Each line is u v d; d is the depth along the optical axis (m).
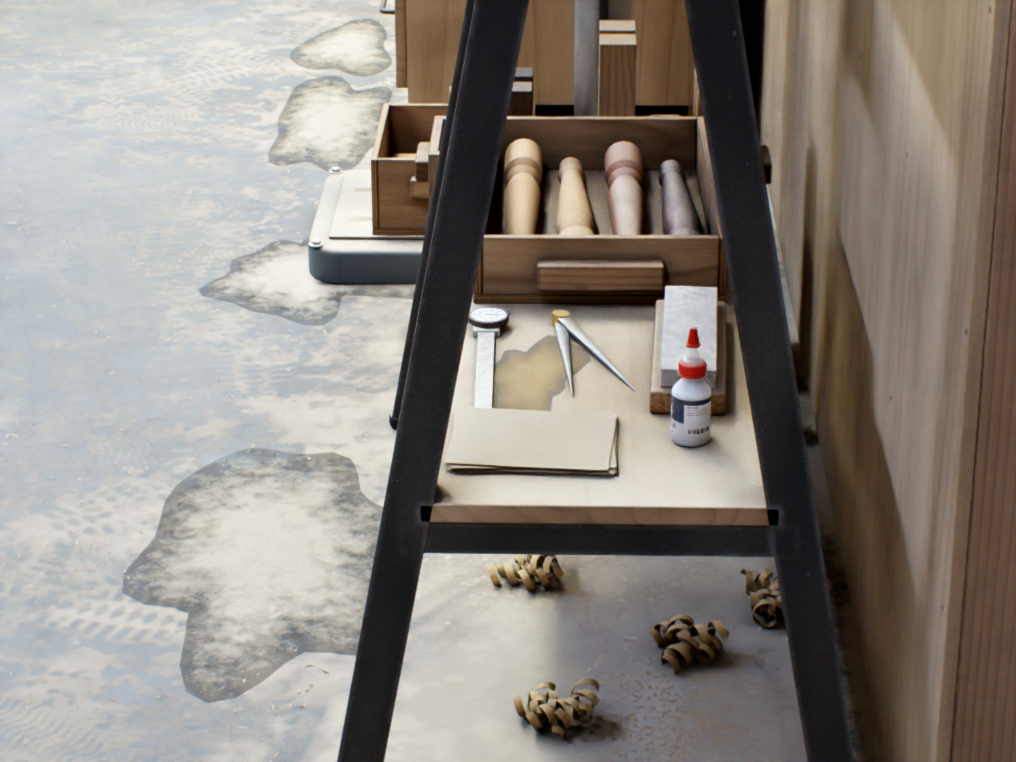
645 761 2.377
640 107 4.197
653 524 2.099
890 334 2.335
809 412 3.092
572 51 3.929
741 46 1.931
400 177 3.448
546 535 2.108
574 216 2.590
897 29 2.304
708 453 2.184
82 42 4.548
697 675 2.520
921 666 2.109
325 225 3.532
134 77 4.354
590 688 2.498
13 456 2.981
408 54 3.938
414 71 3.949
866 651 2.500
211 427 3.054
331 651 2.565
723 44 1.931
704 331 2.329
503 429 2.215
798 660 2.148
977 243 1.843
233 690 2.495
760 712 2.456
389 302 3.418
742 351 2.034
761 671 2.527
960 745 2.015
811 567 2.112
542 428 2.217
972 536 1.939
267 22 4.664
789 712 2.456
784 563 2.111
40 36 4.584
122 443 3.014
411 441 2.074
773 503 2.088
